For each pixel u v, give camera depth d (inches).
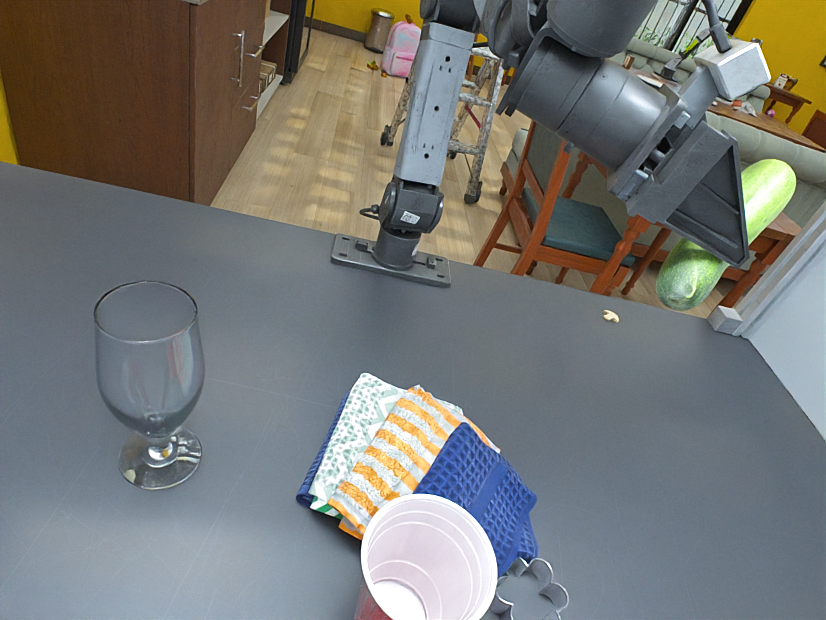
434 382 24.52
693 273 13.59
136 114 60.67
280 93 135.56
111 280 23.70
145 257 25.59
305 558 16.58
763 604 19.91
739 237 13.48
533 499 19.26
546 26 13.10
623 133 13.67
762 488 25.14
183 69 57.61
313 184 101.08
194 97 59.84
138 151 63.71
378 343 25.53
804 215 101.80
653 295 105.37
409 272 30.43
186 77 58.20
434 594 15.82
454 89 25.09
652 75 154.40
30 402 17.94
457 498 16.95
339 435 18.65
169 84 58.61
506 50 15.26
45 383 18.69
